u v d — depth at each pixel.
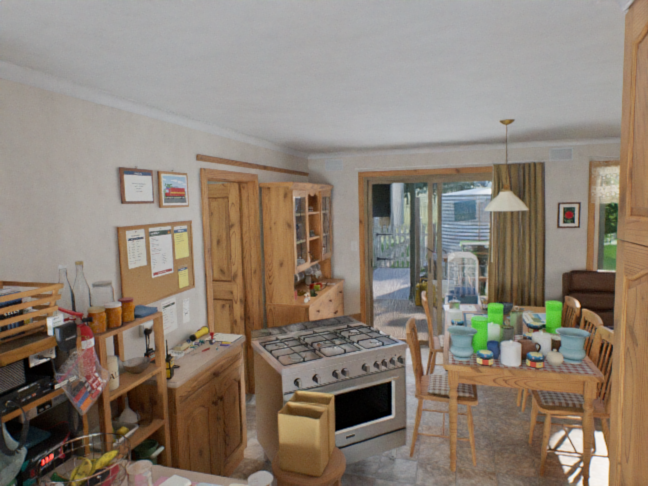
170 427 2.315
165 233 2.727
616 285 1.300
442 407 3.797
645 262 1.107
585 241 4.688
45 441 1.573
